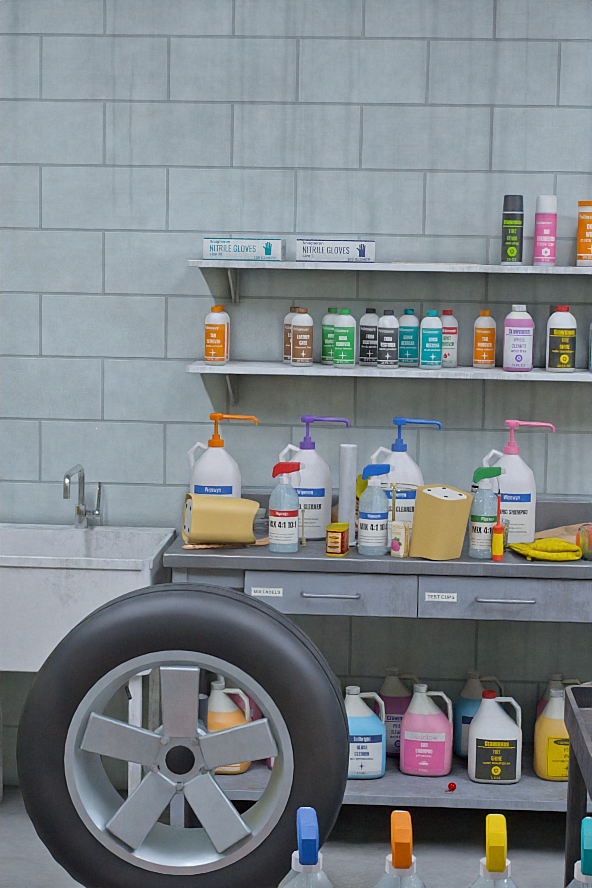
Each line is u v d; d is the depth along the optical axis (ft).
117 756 11.462
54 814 11.477
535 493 17.154
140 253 18.052
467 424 18.039
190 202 17.966
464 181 17.778
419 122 17.742
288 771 11.380
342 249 17.267
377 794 16.567
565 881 12.239
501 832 6.971
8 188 18.062
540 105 17.652
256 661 11.286
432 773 17.111
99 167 17.983
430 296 17.922
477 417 18.026
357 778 17.005
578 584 16.176
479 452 18.063
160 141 17.918
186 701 11.391
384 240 17.889
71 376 18.232
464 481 18.104
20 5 17.855
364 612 16.324
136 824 11.482
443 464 18.098
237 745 11.403
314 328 18.028
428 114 17.728
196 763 11.506
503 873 6.994
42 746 11.433
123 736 11.444
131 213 18.014
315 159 17.844
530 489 17.050
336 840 17.193
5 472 18.383
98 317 18.149
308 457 17.220
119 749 11.456
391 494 17.085
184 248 18.020
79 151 17.978
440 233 17.848
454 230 17.836
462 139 17.734
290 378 18.098
